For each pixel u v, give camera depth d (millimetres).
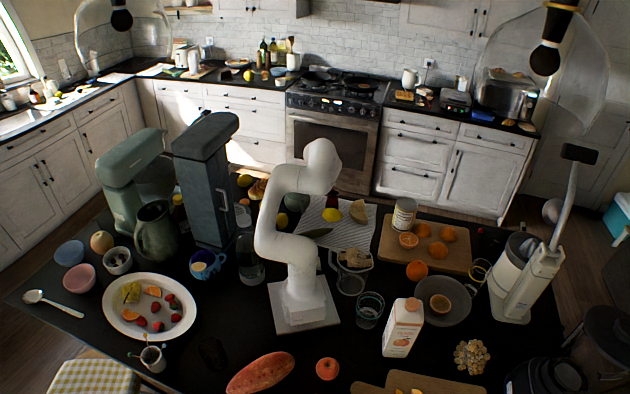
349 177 2878
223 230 1152
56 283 1001
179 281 1079
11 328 1701
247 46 3096
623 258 1983
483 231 1350
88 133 2541
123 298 986
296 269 882
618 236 2482
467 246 1247
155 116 3140
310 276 906
